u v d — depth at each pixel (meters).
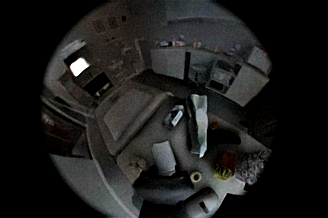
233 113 0.884
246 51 0.361
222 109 0.992
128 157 0.301
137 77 2.217
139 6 0.548
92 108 1.576
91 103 1.379
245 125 0.651
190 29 0.759
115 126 0.357
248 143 0.187
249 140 0.194
